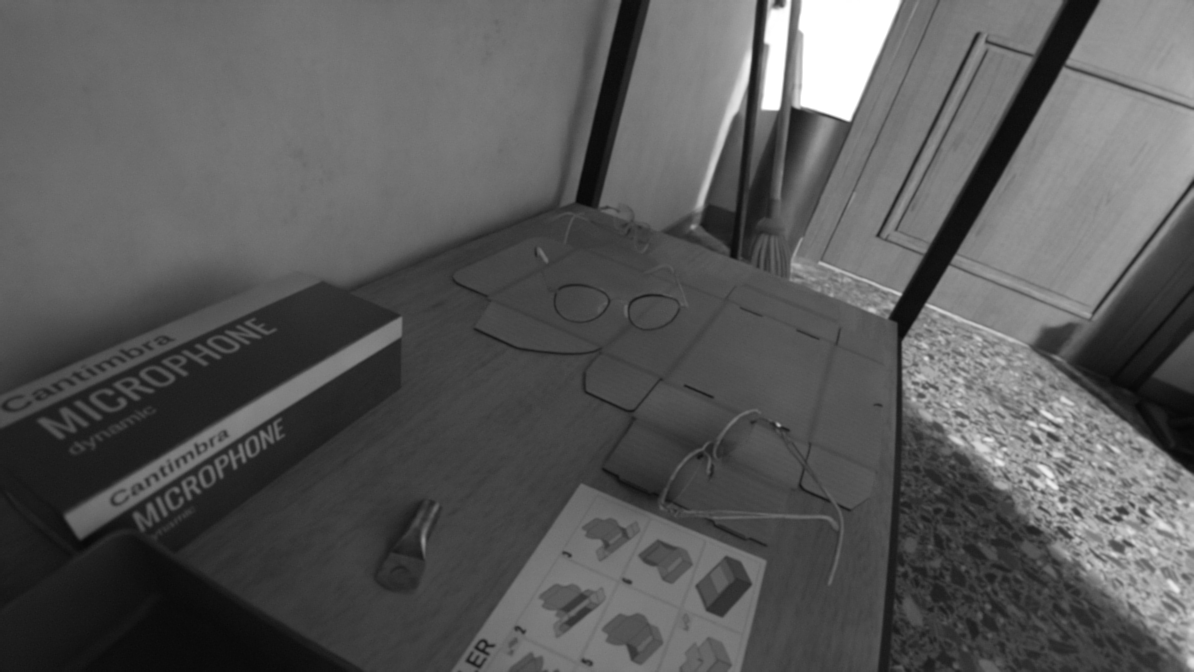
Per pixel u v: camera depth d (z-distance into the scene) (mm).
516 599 286
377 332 352
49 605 185
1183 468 1158
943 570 746
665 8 885
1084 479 1025
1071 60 1214
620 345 520
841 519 336
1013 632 670
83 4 251
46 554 240
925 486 905
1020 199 1421
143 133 311
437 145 571
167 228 355
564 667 259
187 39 307
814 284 1602
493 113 628
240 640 226
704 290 665
